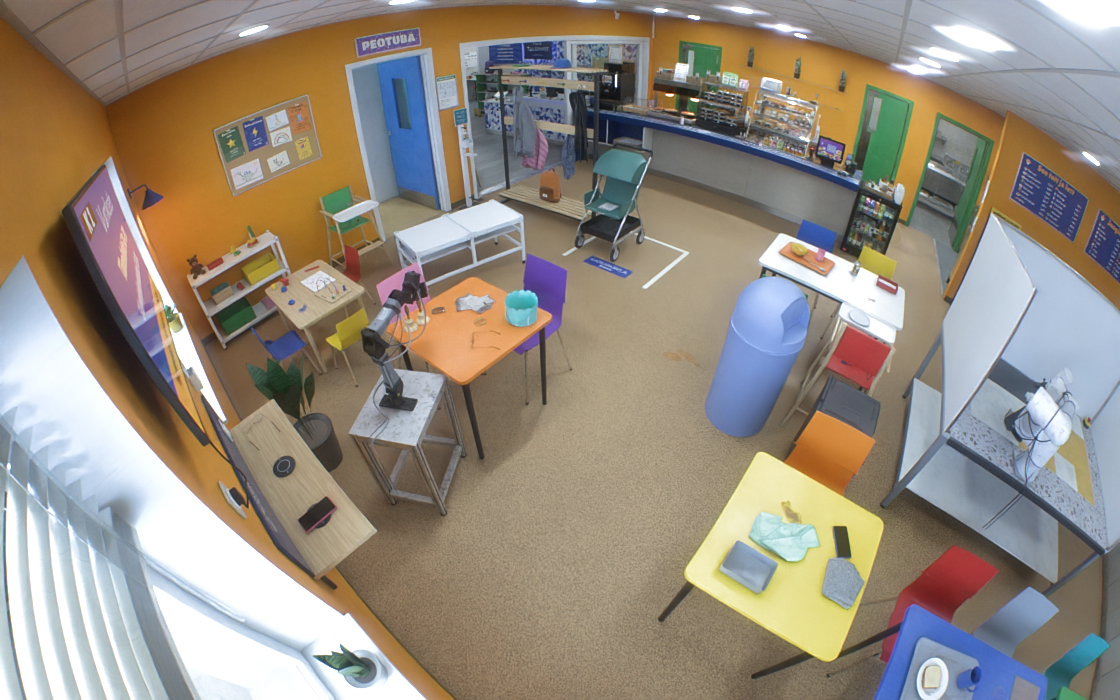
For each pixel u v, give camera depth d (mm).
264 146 3240
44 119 381
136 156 2297
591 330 3553
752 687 1584
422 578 2113
